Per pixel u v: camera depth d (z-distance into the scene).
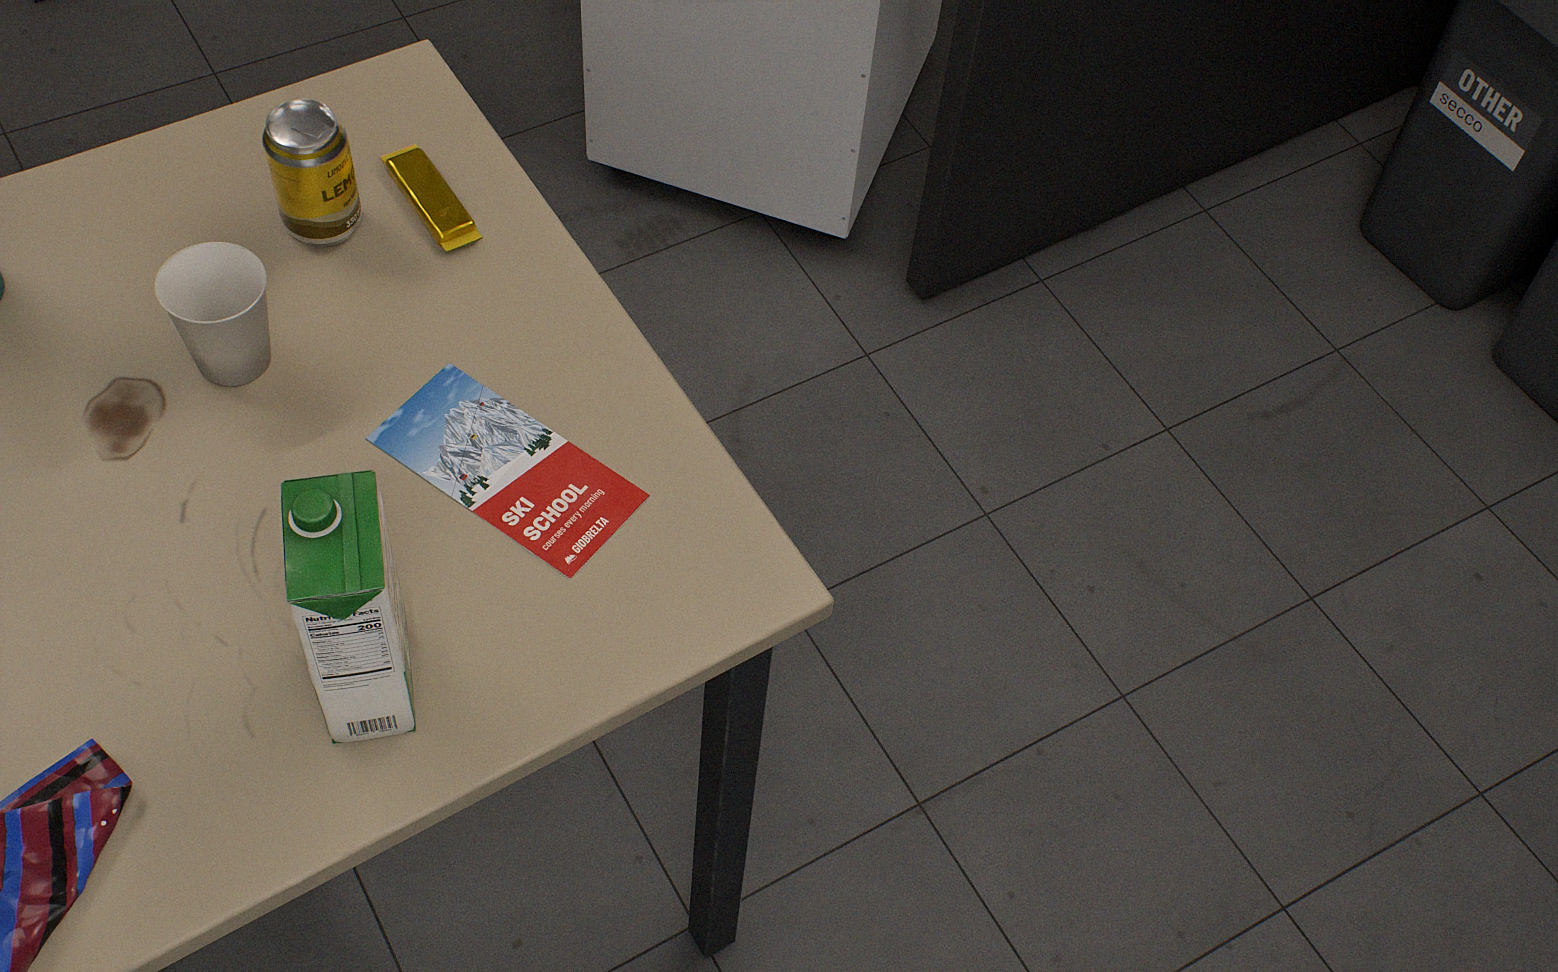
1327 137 2.712
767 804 2.014
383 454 1.358
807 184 2.407
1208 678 2.149
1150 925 1.963
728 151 2.410
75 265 1.444
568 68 2.692
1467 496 2.335
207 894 1.151
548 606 1.290
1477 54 2.275
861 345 2.417
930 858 1.990
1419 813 2.066
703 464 1.373
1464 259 2.444
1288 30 2.453
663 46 2.302
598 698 1.249
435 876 1.940
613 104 2.416
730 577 1.315
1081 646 2.163
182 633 1.258
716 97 2.340
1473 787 2.090
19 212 1.472
